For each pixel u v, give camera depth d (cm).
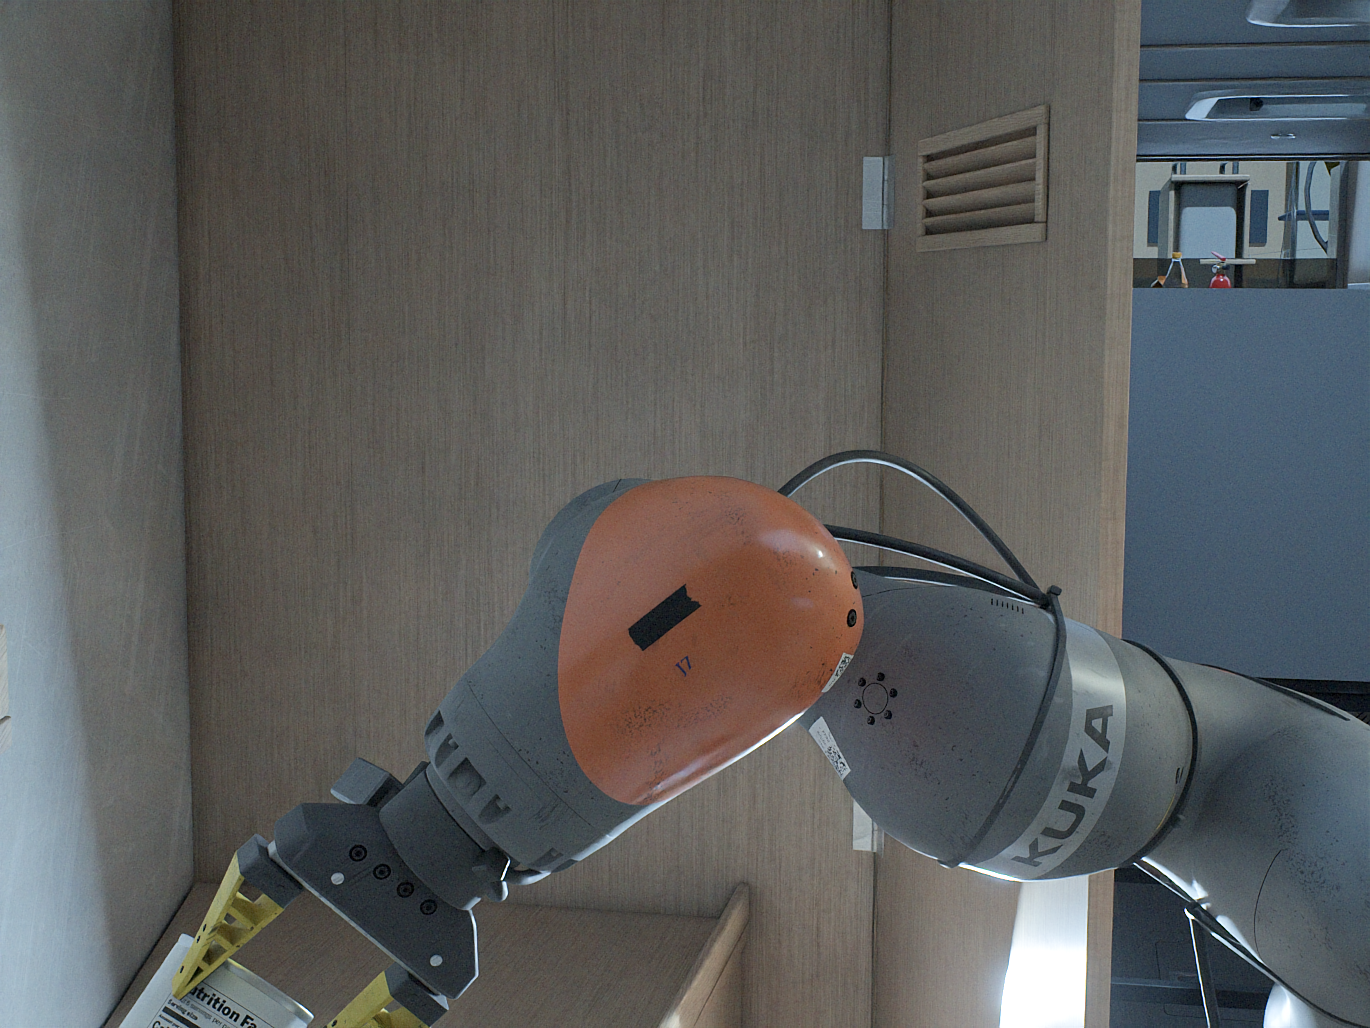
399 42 195.4
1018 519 149.5
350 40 196.4
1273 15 277.9
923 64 174.3
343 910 87.4
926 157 173.3
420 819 87.0
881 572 105.8
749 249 190.6
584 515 88.7
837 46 186.7
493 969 183.1
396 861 87.2
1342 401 357.3
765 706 84.7
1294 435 359.6
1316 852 96.7
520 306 195.9
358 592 202.8
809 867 196.4
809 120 188.0
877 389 189.6
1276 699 105.1
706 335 192.4
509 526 198.7
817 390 190.8
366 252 198.5
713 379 192.8
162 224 194.9
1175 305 360.9
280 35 197.8
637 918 198.4
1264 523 362.3
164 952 187.4
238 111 199.6
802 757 195.2
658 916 199.0
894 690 93.2
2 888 139.5
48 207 152.2
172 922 196.4
